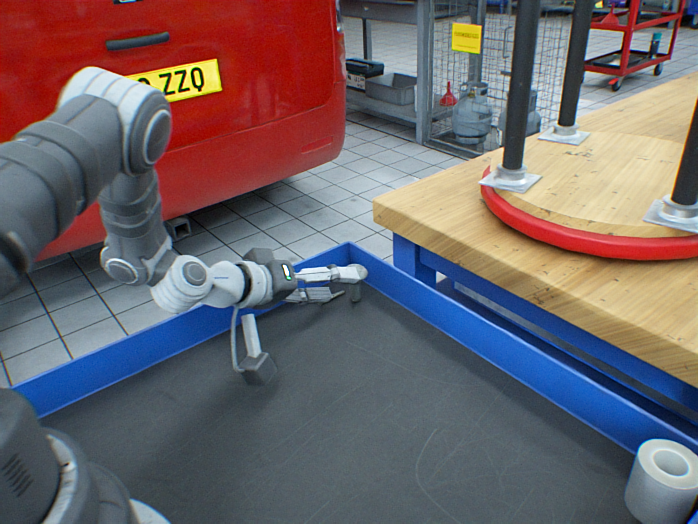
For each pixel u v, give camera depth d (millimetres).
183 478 460
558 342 738
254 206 2909
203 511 433
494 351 551
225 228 2711
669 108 1083
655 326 525
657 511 391
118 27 1764
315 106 2358
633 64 4468
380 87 3878
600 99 4201
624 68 4211
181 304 477
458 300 871
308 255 2443
